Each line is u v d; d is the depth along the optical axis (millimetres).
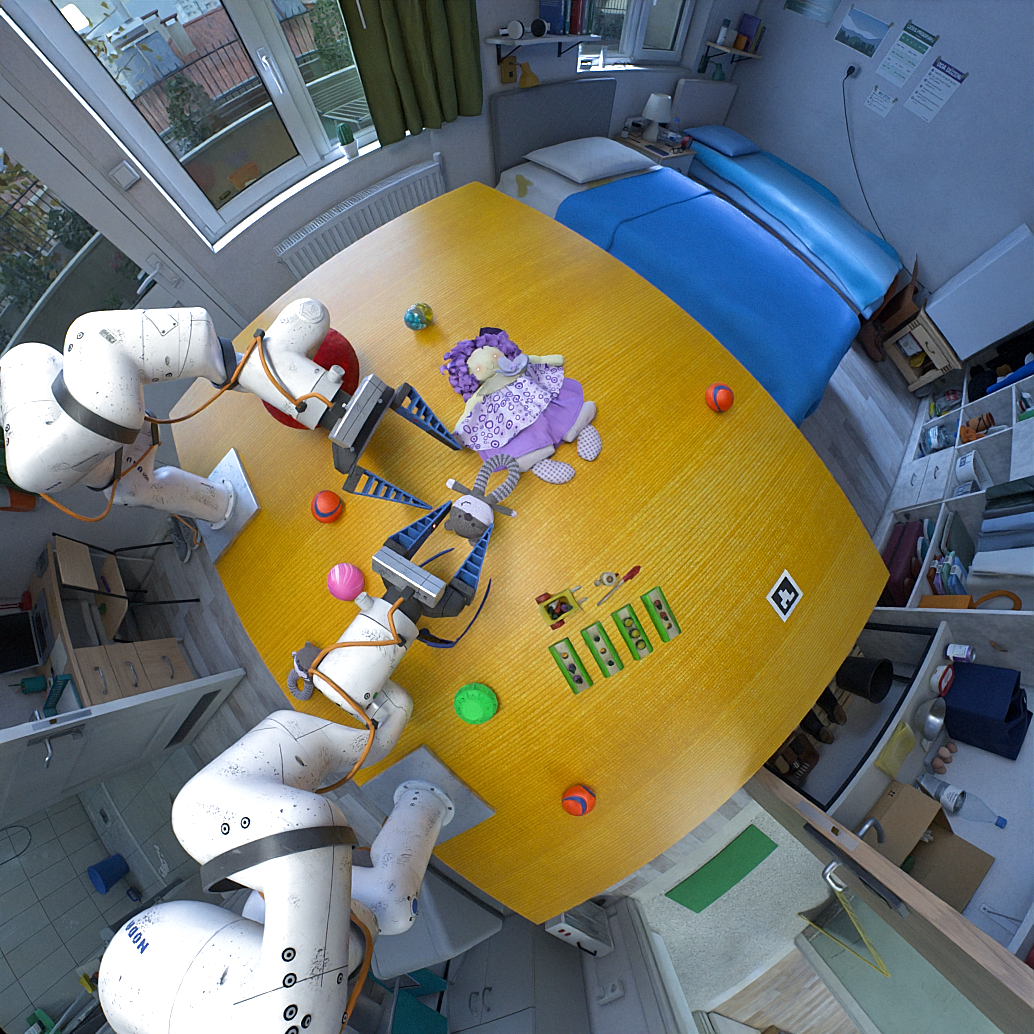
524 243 768
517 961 723
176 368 230
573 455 656
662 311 726
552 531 630
